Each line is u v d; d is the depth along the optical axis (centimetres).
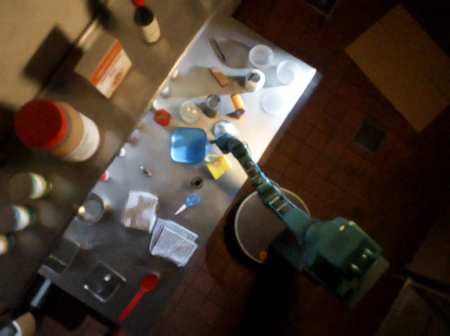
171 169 177.0
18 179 96.1
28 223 102.2
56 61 104.7
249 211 242.0
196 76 182.0
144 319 169.9
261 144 180.6
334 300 264.2
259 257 239.6
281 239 226.3
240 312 260.0
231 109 181.4
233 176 178.4
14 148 107.3
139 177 175.8
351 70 281.2
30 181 96.2
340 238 97.7
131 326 169.3
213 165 170.3
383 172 275.2
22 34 85.1
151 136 178.0
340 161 274.1
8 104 95.8
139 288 171.1
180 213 175.3
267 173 270.3
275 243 231.0
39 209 106.1
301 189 270.5
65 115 87.1
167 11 113.8
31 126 83.6
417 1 290.1
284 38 280.6
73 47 107.1
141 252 172.6
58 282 169.3
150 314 170.3
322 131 275.5
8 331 162.1
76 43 107.2
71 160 99.6
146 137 177.8
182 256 172.8
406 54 284.3
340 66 281.0
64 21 97.0
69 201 106.8
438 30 288.8
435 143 279.6
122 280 170.2
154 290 171.4
